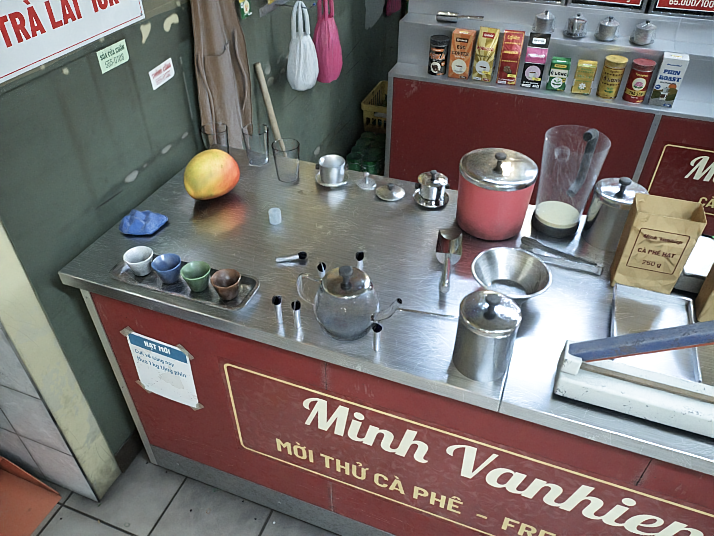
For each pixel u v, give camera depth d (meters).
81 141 1.334
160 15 1.489
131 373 1.442
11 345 1.279
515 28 2.387
